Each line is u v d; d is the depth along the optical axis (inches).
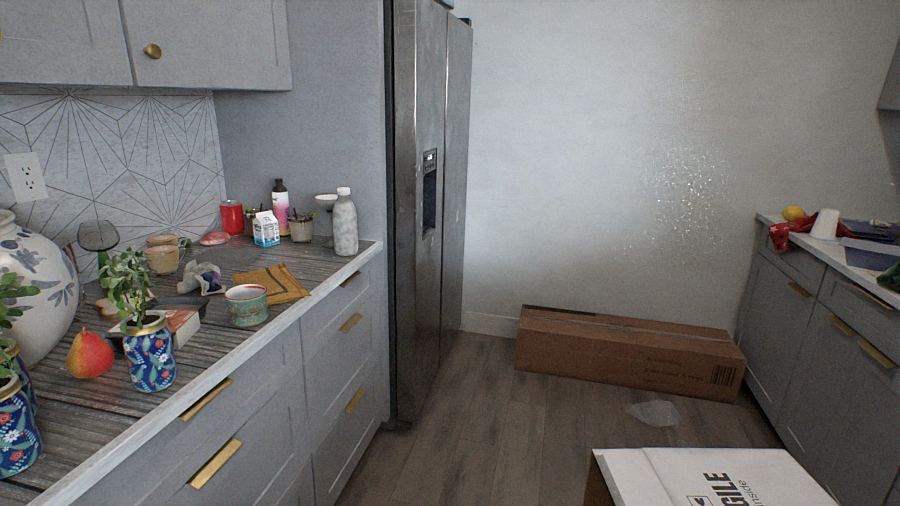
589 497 53.22
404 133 61.09
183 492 33.28
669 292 98.91
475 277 108.94
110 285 29.21
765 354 82.75
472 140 98.86
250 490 41.79
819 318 67.24
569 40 88.28
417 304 70.28
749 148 86.68
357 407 64.14
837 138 82.81
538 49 90.09
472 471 71.56
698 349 88.71
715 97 85.40
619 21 85.28
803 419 68.90
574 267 102.28
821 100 81.61
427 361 80.43
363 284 62.17
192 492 34.18
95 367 32.14
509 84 93.44
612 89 89.16
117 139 51.05
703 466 48.40
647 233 96.13
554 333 93.45
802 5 78.05
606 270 100.74
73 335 38.21
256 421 41.11
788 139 84.69
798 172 85.98
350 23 56.40
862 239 72.91
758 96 83.71
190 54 44.18
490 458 74.23
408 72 58.44
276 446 45.26
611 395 90.97
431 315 79.68
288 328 44.62
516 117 95.15
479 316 111.36
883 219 85.05
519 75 92.44
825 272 67.39
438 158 73.07
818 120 82.65
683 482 46.30
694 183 90.91
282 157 64.52
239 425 38.80
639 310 101.78
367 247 62.01
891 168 82.27
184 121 59.77
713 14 81.46
